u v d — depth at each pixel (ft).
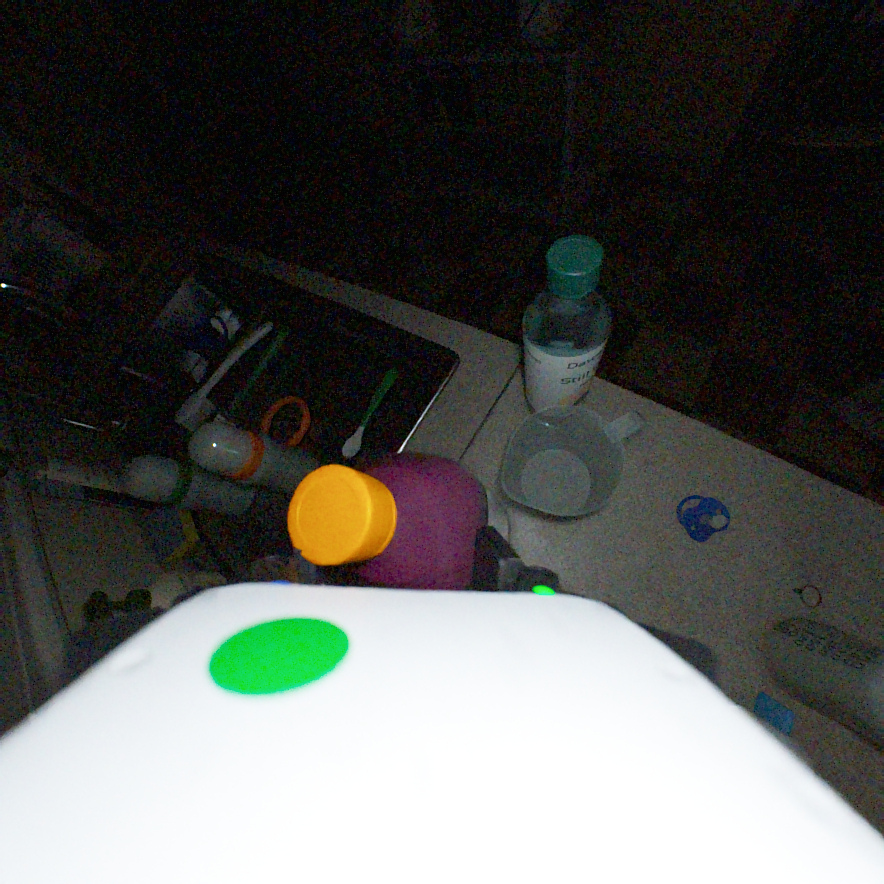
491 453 1.255
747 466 0.969
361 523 0.317
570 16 2.685
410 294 5.612
